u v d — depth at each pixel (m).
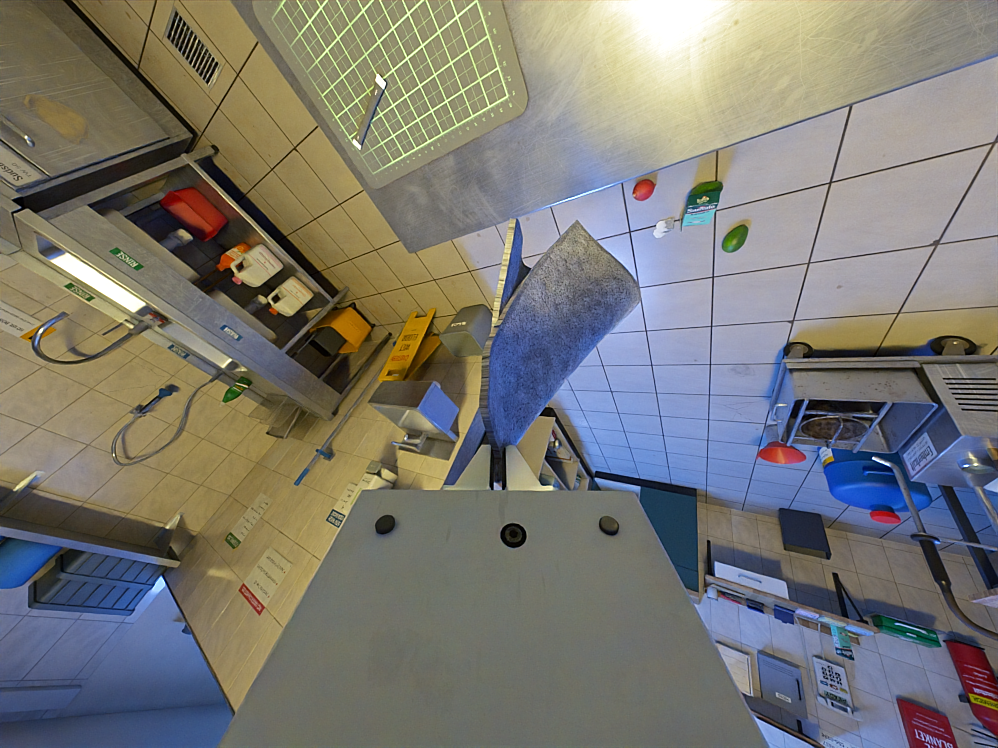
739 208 1.073
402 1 0.305
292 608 1.324
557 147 0.358
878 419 1.147
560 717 0.057
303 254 2.213
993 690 1.790
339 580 0.079
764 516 2.862
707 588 2.644
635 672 0.063
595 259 0.254
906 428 1.180
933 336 1.172
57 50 1.267
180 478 1.981
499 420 0.153
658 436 2.437
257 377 1.912
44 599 1.406
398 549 0.088
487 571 0.082
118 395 1.774
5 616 1.473
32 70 1.217
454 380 1.918
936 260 0.994
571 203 1.263
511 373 0.181
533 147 0.367
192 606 1.602
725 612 2.567
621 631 0.070
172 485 1.950
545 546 0.089
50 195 1.316
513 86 0.327
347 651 0.066
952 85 0.733
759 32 0.246
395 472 1.603
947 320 1.114
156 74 1.481
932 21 0.216
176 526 1.898
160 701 1.890
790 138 0.896
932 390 1.070
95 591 1.524
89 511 1.682
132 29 1.347
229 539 1.841
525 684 0.061
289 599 1.362
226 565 1.700
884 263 1.049
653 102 0.300
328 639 0.068
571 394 2.407
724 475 2.548
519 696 0.060
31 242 1.372
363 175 0.480
